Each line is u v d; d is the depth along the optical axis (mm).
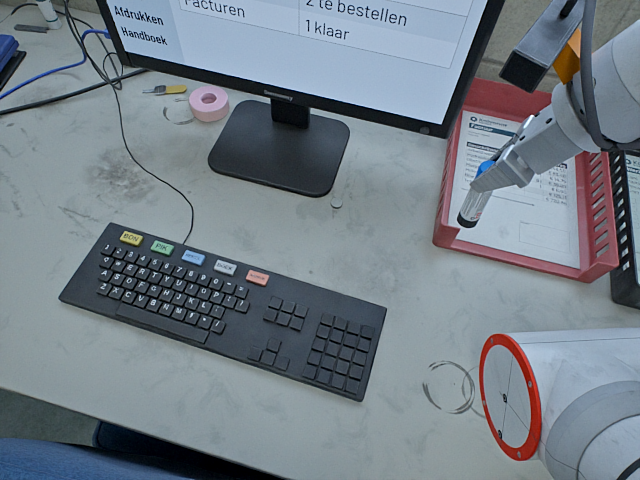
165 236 690
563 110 373
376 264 682
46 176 738
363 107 664
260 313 618
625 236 721
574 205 751
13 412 1239
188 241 688
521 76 340
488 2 493
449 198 748
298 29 585
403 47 565
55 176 739
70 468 403
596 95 344
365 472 537
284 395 578
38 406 1250
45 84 848
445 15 517
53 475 389
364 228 715
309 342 601
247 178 743
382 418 569
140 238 663
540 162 416
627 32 328
